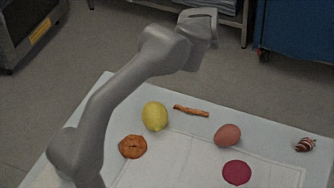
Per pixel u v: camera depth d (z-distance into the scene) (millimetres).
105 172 1274
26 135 2481
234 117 1376
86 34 3009
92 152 704
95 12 3158
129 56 2845
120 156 1307
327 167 1243
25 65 2847
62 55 2888
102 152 730
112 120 1396
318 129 2392
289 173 1236
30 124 2530
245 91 2596
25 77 2777
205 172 1254
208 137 1332
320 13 2225
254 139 1318
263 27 2452
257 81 2642
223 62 2761
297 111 2479
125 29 3019
